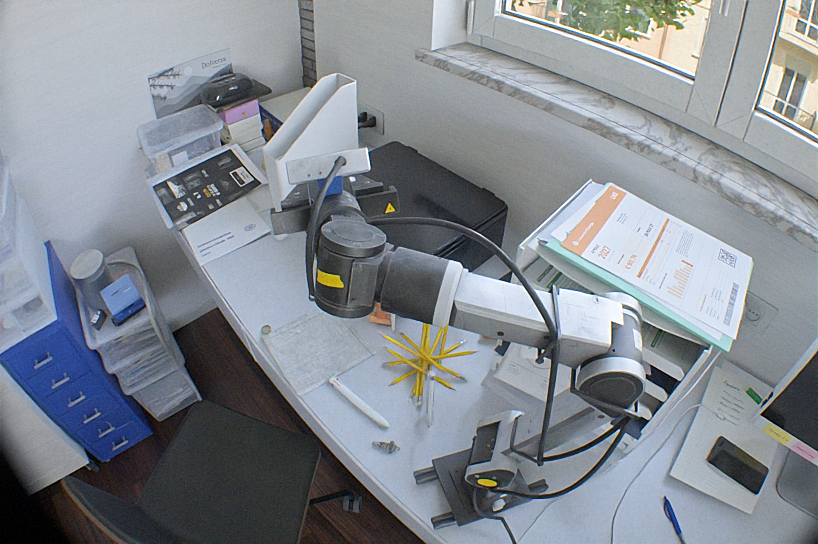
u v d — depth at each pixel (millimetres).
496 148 1121
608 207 727
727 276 606
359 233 391
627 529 564
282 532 766
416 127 1305
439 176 1109
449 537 569
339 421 733
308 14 1493
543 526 584
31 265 808
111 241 1324
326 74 1536
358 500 1182
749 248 733
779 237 676
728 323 530
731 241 759
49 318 850
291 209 500
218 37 1347
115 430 1118
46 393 862
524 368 698
